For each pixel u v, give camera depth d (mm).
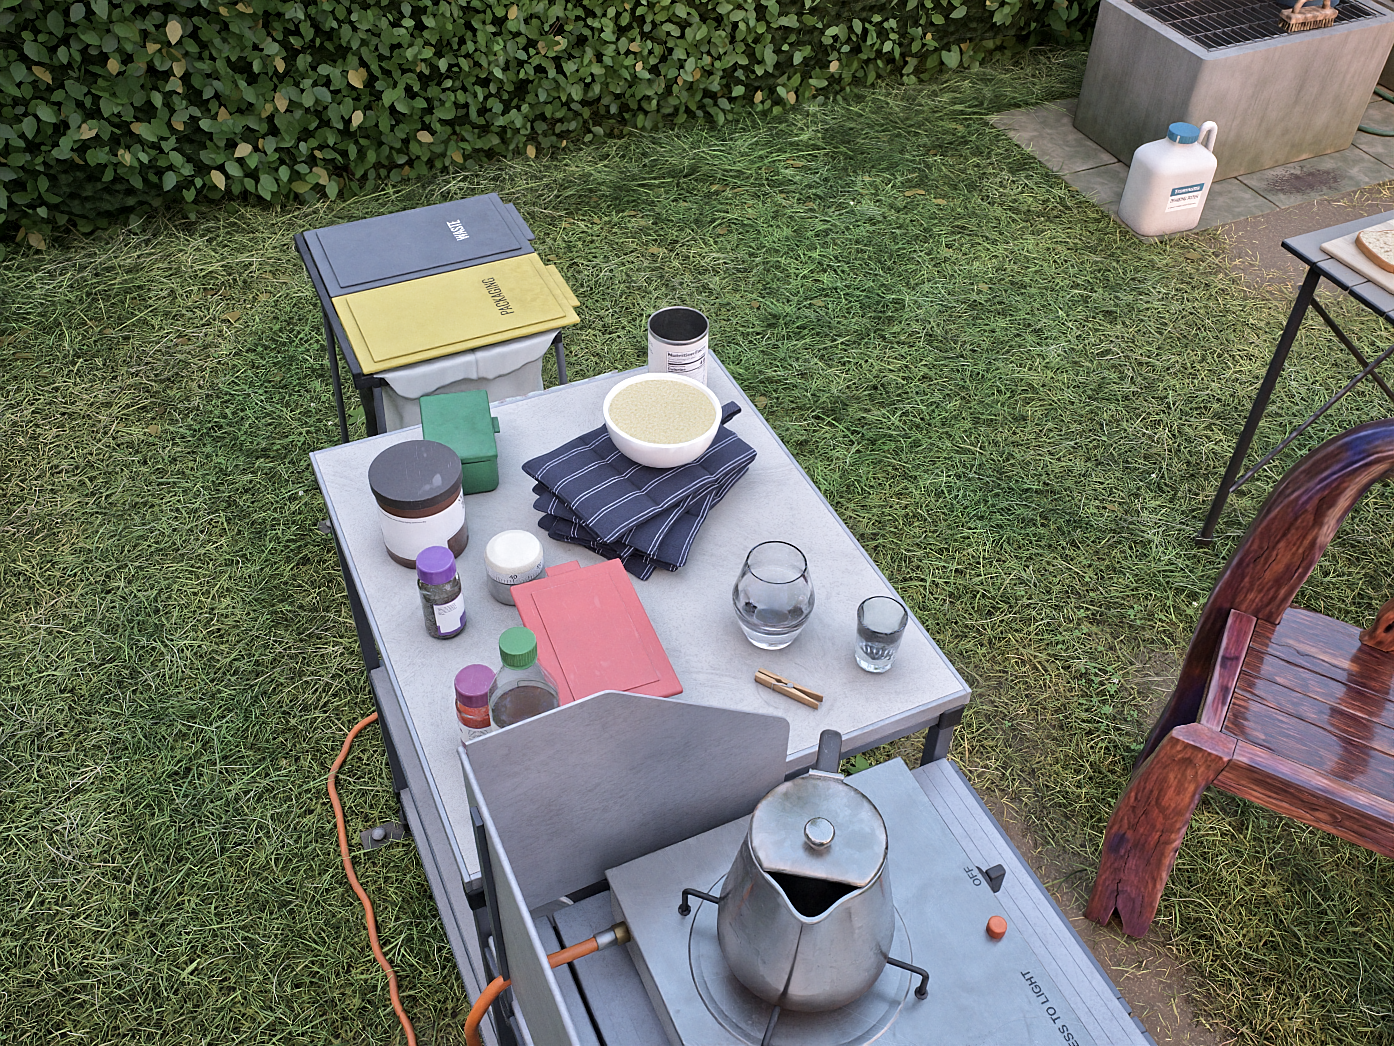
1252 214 3528
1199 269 3330
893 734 1301
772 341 3071
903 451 2790
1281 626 1833
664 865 1182
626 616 1290
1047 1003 1095
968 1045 1068
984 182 3584
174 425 2792
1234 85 3421
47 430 2786
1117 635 2425
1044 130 3853
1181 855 2088
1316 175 3688
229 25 2970
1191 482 2727
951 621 2442
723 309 3162
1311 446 2833
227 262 3261
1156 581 2521
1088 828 2114
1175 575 2541
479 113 3423
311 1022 1861
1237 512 2670
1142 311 3192
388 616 1364
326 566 2512
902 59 3950
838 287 3211
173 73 2996
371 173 3423
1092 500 2681
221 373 2941
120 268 3189
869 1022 1079
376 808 2121
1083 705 2300
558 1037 902
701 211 3490
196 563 2507
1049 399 2933
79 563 2501
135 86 2951
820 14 3659
